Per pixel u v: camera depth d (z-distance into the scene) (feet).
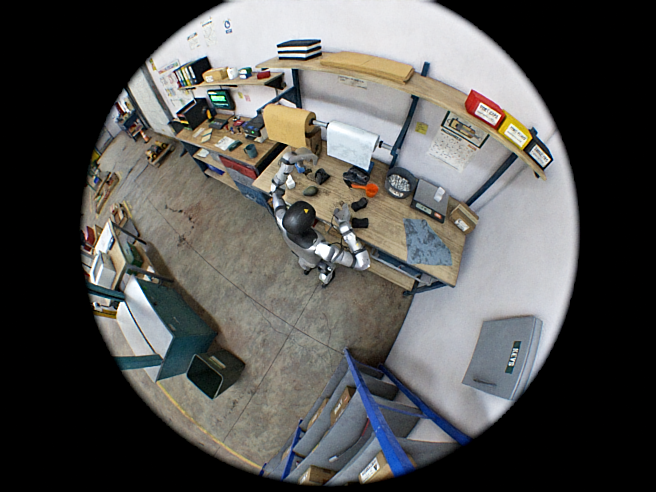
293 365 4.921
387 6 1.340
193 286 5.866
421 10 1.168
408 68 1.983
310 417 3.767
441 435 1.256
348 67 1.969
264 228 6.901
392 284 6.034
